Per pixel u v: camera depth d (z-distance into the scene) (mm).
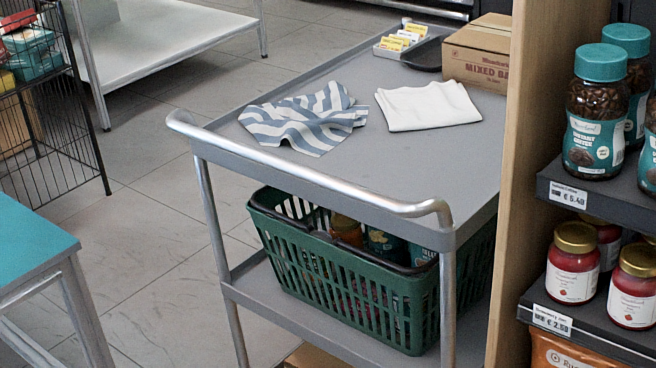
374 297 1529
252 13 4779
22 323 2330
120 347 2209
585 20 1032
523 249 1078
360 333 1469
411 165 1317
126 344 2219
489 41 1536
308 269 1469
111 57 3670
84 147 3358
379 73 1670
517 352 1183
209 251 2600
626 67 909
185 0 5157
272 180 1315
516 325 1144
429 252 1482
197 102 3671
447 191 1236
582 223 1037
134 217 2823
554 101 1020
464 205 1197
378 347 1431
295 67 3949
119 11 4319
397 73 1662
